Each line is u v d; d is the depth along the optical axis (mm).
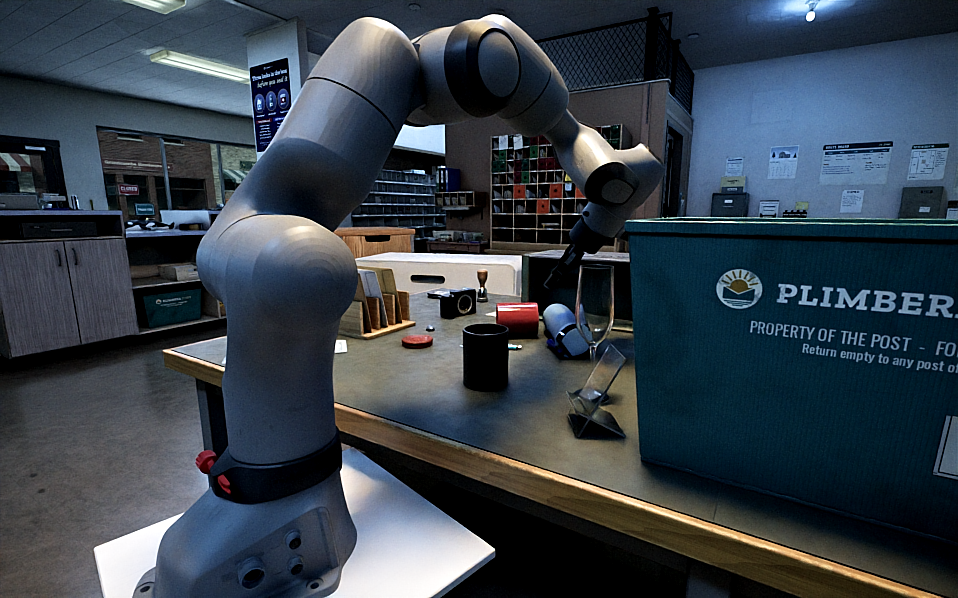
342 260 410
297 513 476
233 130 9672
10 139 6896
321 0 4347
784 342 452
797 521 456
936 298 385
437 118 589
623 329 1169
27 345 3241
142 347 3776
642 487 512
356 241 2772
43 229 3255
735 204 5885
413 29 5041
